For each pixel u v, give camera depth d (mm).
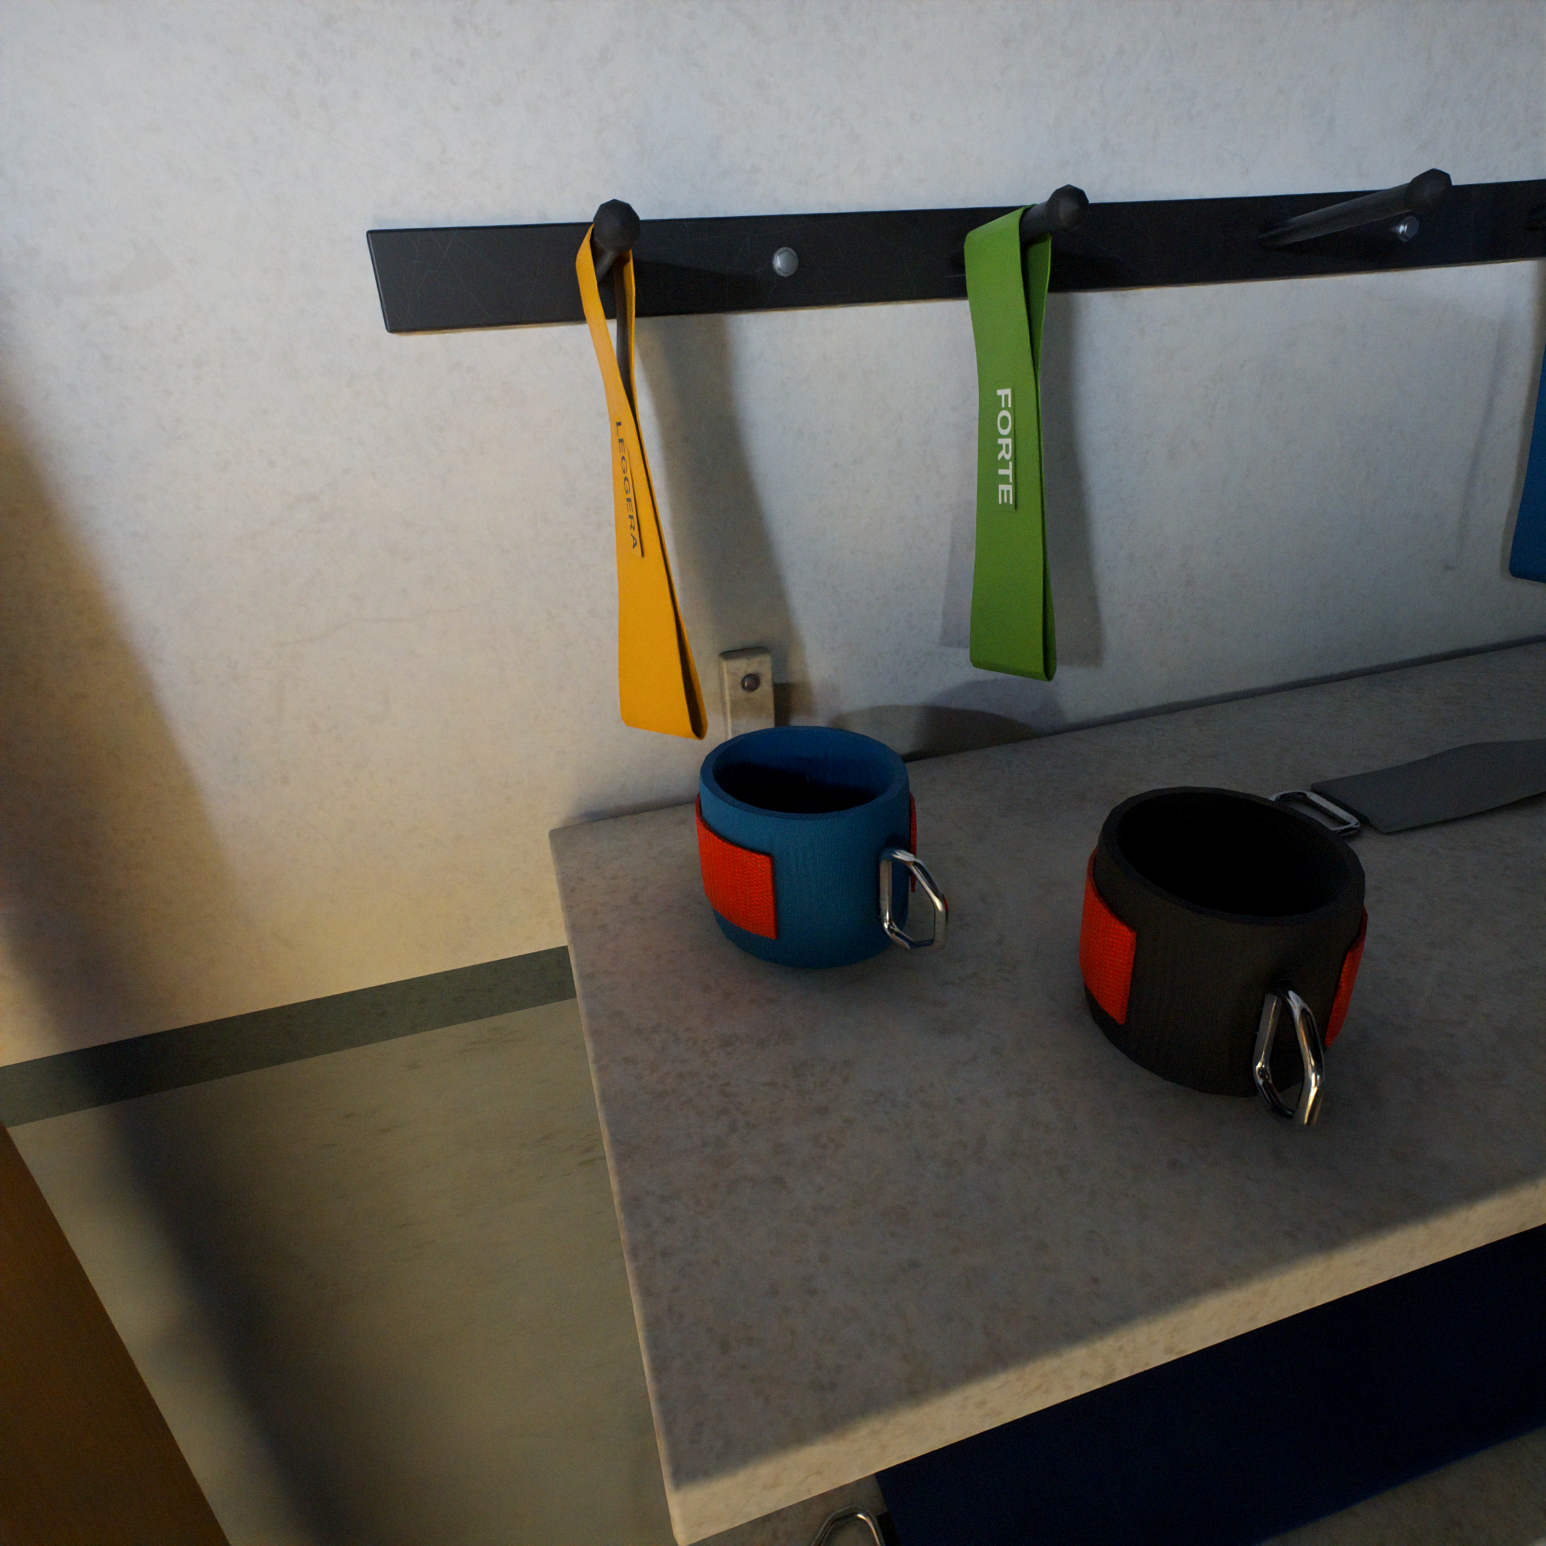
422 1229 639
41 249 383
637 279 442
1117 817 367
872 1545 441
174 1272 595
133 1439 532
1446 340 595
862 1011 384
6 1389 437
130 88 372
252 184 394
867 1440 247
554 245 427
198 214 392
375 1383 683
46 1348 469
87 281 391
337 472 444
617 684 526
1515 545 610
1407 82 522
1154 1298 269
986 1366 255
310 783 498
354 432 440
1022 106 468
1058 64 466
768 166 446
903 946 393
